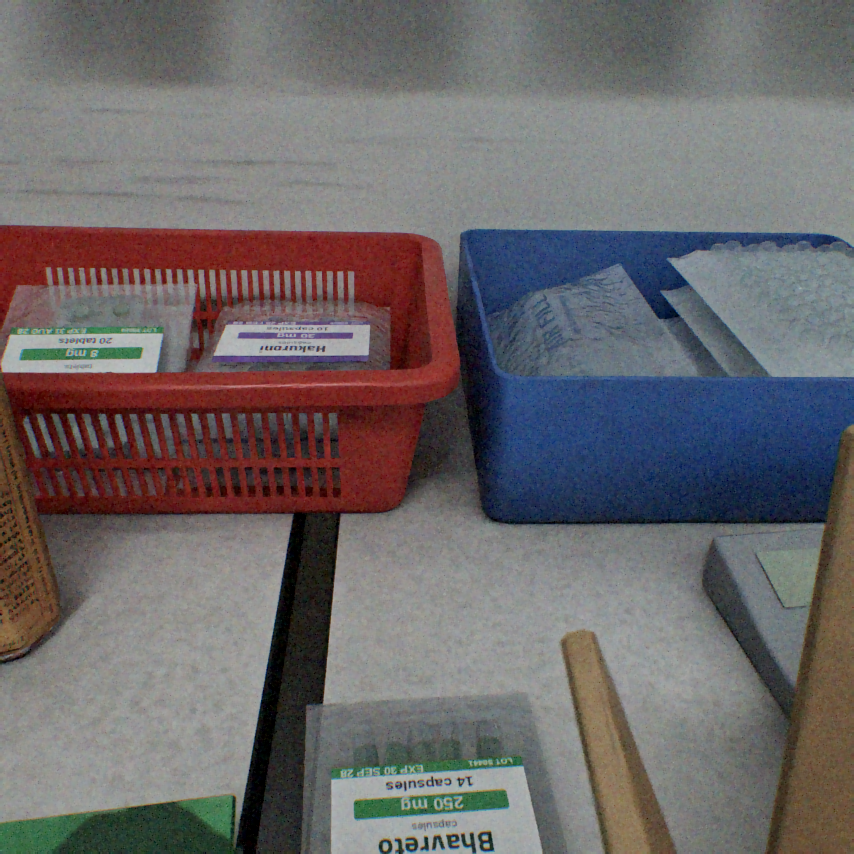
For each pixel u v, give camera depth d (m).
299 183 0.486
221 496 0.344
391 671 0.278
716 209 0.503
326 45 0.449
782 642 0.275
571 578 0.321
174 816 0.182
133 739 0.252
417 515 0.354
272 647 0.287
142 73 0.453
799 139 0.484
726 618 0.300
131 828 0.179
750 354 0.498
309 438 0.325
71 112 0.461
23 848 0.175
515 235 0.477
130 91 0.457
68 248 0.444
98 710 0.261
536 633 0.295
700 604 0.310
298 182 0.485
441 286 0.386
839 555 0.087
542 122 0.474
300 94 0.461
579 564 0.329
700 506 0.347
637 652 0.288
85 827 0.179
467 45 0.452
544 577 0.321
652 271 0.492
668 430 0.327
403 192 0.491
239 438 0.323
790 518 0.352
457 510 0.358
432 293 0.378
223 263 0.451
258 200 0.490
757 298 0.503
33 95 0.456
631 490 0.341
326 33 0.446
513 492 0.339
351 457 0.332
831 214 0.507
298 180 0.485
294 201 0.491
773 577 0.294
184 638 0.289
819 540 0.309
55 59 0.448
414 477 0.379
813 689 0.092
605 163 0.487
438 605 0.306
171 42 0.446
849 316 0.465
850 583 0.088
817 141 0.485
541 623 0.299
